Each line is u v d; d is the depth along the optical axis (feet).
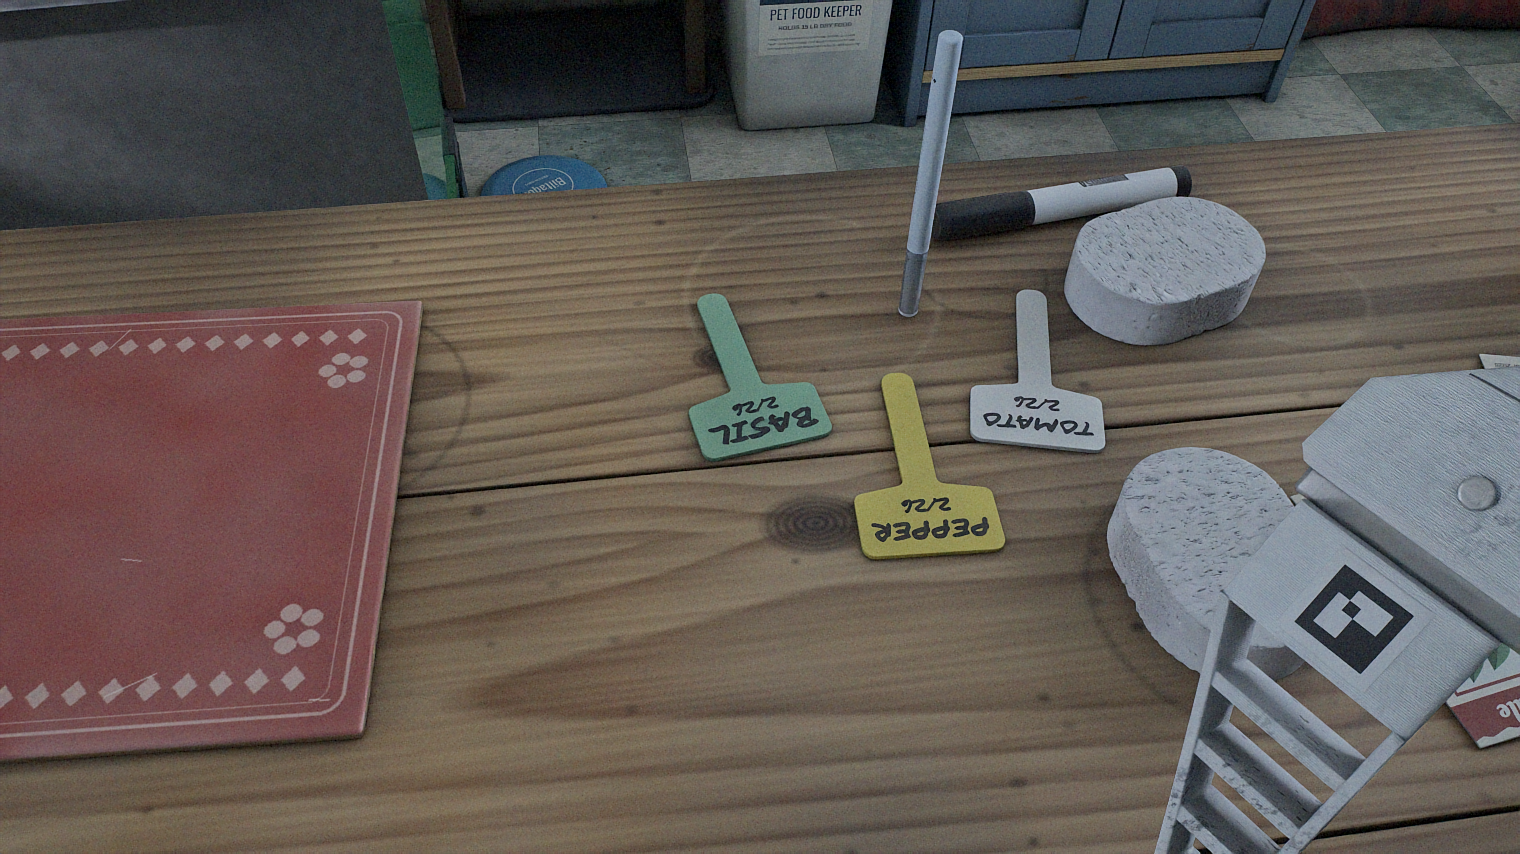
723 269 1.852
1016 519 1.543
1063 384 1.704
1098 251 1.766
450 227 1.905
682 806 1.280
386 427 1.602
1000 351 1.746
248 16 3.134
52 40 3.071
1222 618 0.722
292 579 1.440
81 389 1.636
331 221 1.909
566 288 1.816
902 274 1.853
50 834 1.246
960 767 1.316
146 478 1.537
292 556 1.462
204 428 1.594
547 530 1.516
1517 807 1.305
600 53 6.709
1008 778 1.309
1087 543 1.520
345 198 3.611
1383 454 0.657
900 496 1.553
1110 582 1.482
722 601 1.452
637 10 6.990
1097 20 6.004
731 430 1.622
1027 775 1.311
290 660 1.367
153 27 3.102
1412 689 0.661
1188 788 0.741
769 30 5.814
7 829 1.248
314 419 1.609
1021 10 5.929
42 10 3.010
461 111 6.313
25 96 3.165
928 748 1.330
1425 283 1.864
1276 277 1.866
